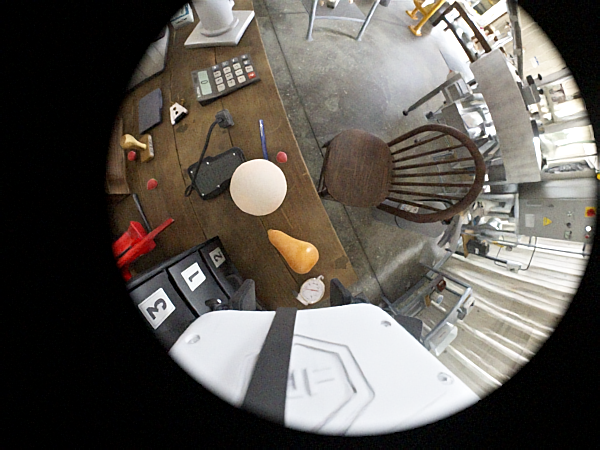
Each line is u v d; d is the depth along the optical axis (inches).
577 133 53.55
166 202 7.65
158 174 7.34
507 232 32.44
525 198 25.72
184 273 4.56
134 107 5.49
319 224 12.78
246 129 10.70
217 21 7.05
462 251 59.38
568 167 19.15
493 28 73.59
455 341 25.92
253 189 7.57
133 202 5.94
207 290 5.51
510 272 34.63
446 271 53.87
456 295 40.35
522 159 20.45
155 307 2.16
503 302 27.48
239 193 7.37
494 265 41.85
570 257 19.59
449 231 22.68
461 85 80.73
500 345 17.40
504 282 33.14
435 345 23.72
